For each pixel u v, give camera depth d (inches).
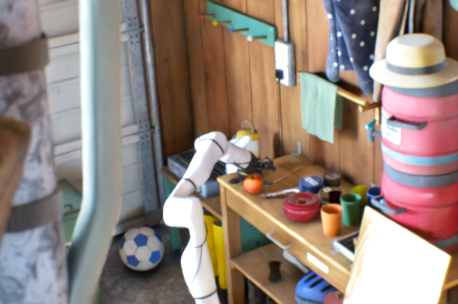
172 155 164.42
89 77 30.74
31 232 29.80
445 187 100.55
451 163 99.38
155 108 171.58
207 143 112.38
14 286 30.19
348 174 136.01
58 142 166.21
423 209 101.37
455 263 103.08
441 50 96.88
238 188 136.61
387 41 108.54
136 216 181.10
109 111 31.16
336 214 119.40
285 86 145.72
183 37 174.05
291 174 140.03
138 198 179.90
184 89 178.19
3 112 28.10
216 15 158.78
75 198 150.22
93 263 32.34
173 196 105.34
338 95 128.59
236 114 163.79
